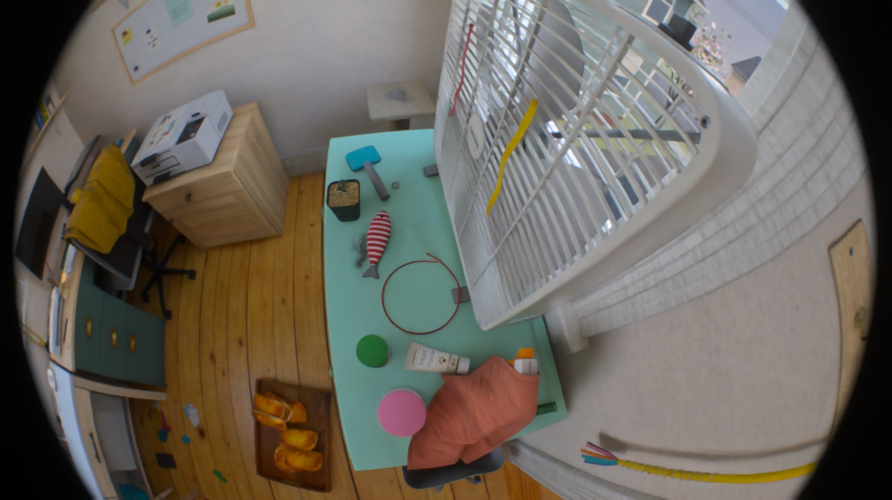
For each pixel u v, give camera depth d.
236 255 1.225
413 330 0.517
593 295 0.402
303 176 1.505
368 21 0.818
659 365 0.277
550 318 0.544
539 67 0.249
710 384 0.187
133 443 0.419
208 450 0.730
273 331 1.097
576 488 0.416
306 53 0.865
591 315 0.413
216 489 0.626
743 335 0.152
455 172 0.539
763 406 0.099
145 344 0.725
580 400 0.464
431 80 1.170
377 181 0.628
